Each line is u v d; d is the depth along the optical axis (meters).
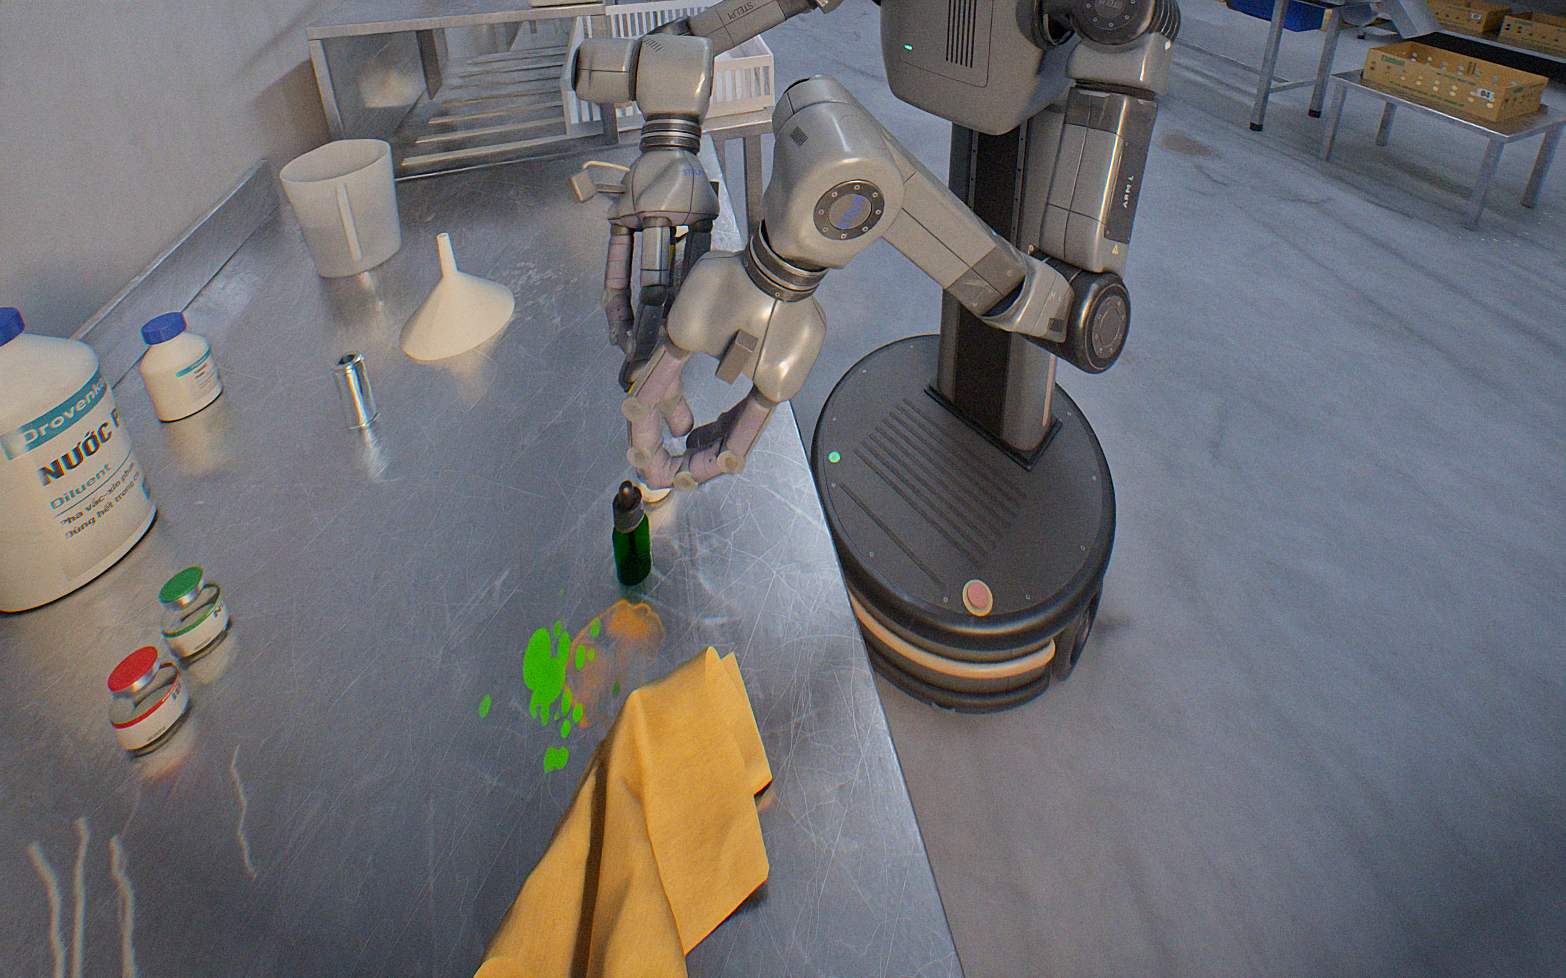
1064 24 0.800
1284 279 2.069
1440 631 1.155
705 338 0.414
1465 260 2.174
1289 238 2.281
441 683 0.438
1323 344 1.806
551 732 0.415
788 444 0.612
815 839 0.373
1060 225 0.693
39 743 0.407
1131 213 0.695
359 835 0.372
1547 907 0.858
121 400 0.650
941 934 0.341
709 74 0.630
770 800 0.387
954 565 1.025
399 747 0.408
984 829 0.919
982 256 0.563
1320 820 0.931
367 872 0.359
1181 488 1.402
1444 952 0.822
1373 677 1.091
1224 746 1.006
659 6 1.965
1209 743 1.009
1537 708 1.054
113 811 0.380
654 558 0.515
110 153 0.786
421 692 0.434
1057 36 0.833
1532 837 0.918
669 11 5.024
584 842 0.359
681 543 0.526
